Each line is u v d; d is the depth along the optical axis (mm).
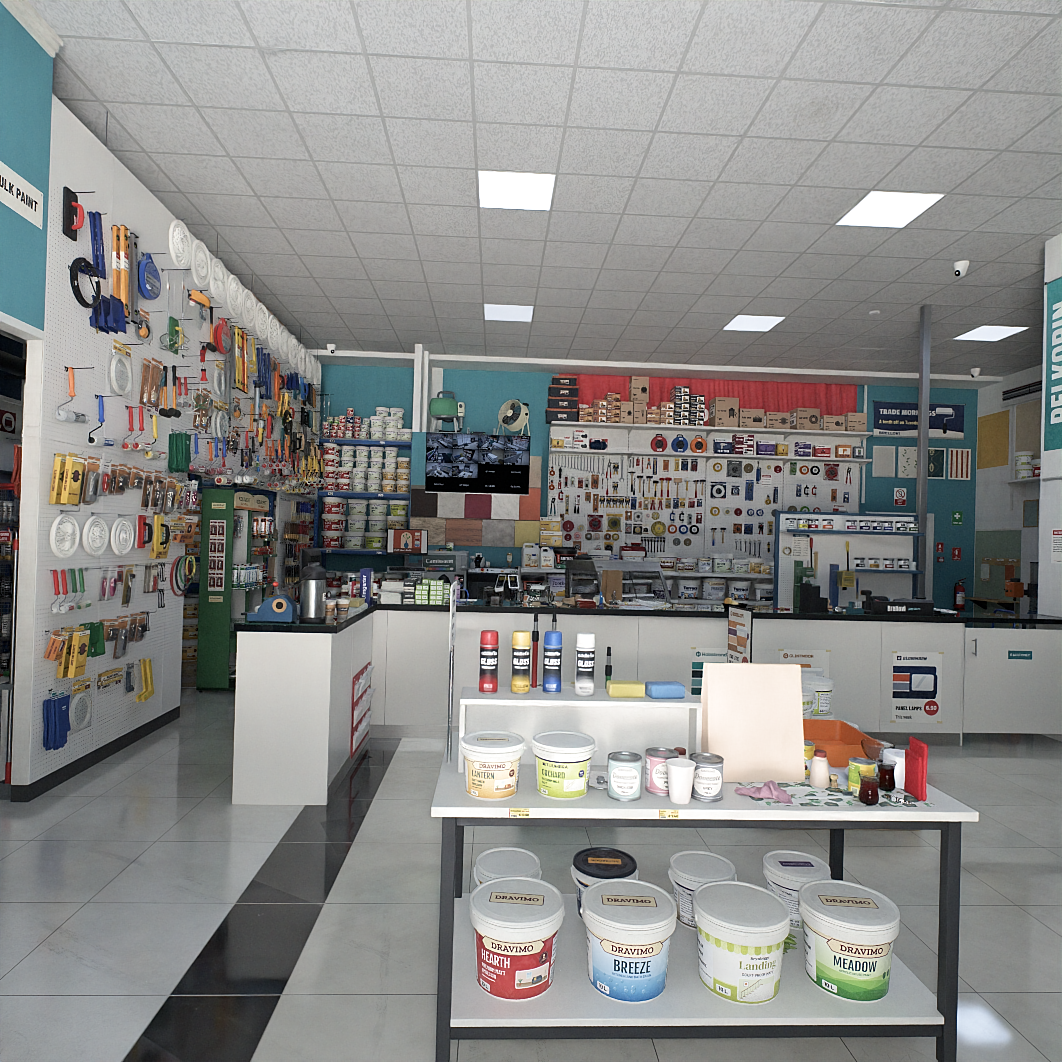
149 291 5041
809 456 11061
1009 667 5735
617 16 3715
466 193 5661
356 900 3015
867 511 11509
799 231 6177
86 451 4461
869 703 5657
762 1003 2148
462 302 8262
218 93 4458
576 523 11192
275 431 8240
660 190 5528
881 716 5661
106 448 4688
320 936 2737
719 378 11340
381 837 3654
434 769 4753
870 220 5923
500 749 2060
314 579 4126
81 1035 2167
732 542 11308
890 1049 2201
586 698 2378
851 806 2111
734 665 2346
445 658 5501
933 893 3215
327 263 7195
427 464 9957
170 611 5684
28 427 4008
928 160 5002
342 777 4488
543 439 11268
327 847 3519
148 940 2679
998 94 4263
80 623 4448
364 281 7674
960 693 5693
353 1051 2131
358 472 10495
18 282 3791
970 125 4579
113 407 4760
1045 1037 2276
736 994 2147
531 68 4142
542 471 11263
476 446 9973
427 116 4641
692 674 5591
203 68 4222
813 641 5640
